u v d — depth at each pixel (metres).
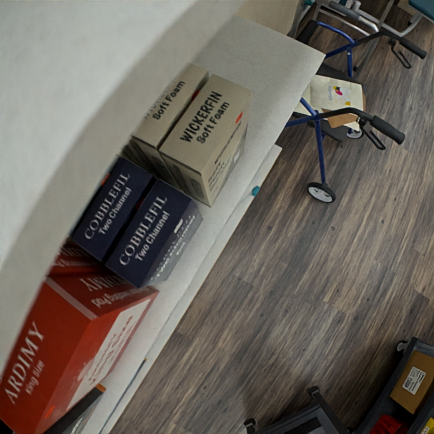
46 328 0.219
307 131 1.680
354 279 1.504
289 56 0.581
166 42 0.055
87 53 0.050
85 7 0.054
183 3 0.053
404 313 1.454
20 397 0.203
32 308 0.222
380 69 1.786
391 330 1.437
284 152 1.654
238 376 1.410
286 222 1.573
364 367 1.398
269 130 0.543
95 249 0.332
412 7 1.458
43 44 0.052
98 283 0.324
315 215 1.579
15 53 0.052
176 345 1.448
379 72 1.780
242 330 1.462
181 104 0.325
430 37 1.887
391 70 1.787
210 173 0.355
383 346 1.419
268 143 0.538
